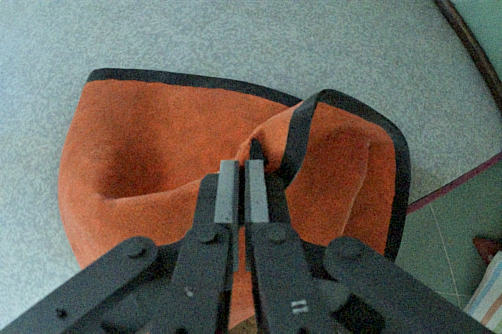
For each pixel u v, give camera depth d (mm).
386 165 157
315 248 81
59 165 147
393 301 60
